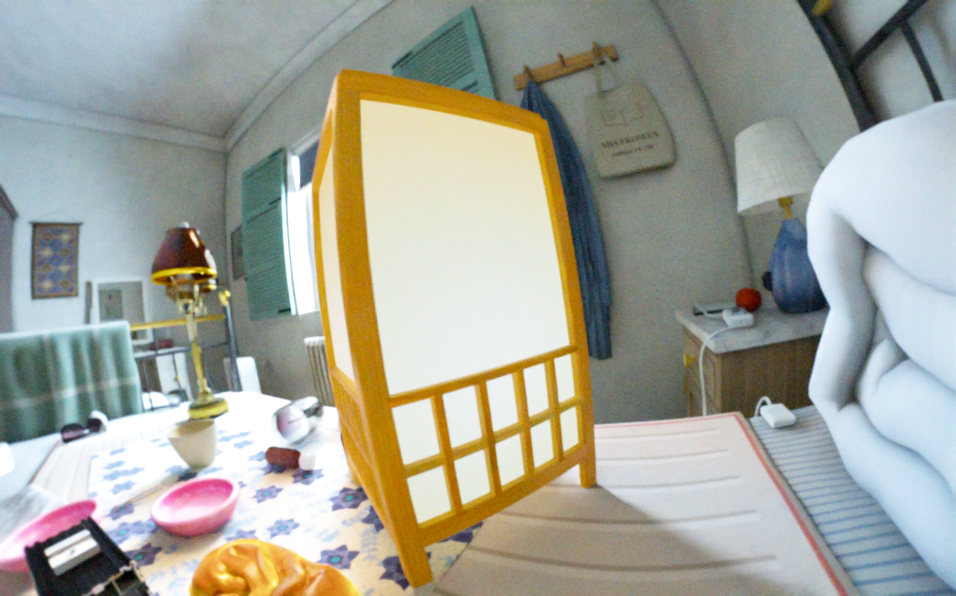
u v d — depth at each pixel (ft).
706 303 3.384
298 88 7.062
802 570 0.308
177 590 0.433
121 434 1.610
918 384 0.264
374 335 0.619
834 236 0.435
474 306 0.788
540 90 4.011
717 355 1.522
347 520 0.902
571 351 0.925
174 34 4.111
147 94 5.318
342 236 0.602
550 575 0.593
